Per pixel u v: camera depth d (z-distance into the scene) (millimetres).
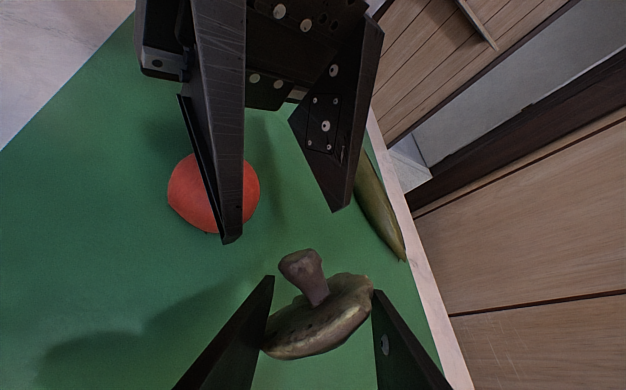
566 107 416
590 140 389
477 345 443
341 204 132
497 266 448
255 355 83
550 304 379
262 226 196
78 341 108
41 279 111
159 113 196
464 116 2648
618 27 1811
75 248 124
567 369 348
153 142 180
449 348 252
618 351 317
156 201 159
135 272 133
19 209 119
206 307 144
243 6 70
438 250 547
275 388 142
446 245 535
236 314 69
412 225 345
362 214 287
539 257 404
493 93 2455
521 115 2221
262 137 255
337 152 131
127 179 156
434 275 540
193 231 162
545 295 386
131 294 127
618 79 373
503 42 1530
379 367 83
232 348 57
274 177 234
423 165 2837
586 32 1964
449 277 513
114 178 151
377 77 1658
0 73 146
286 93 137
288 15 96
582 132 400
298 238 211
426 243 575
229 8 68
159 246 146
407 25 1393
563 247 384
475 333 450
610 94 376
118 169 156
